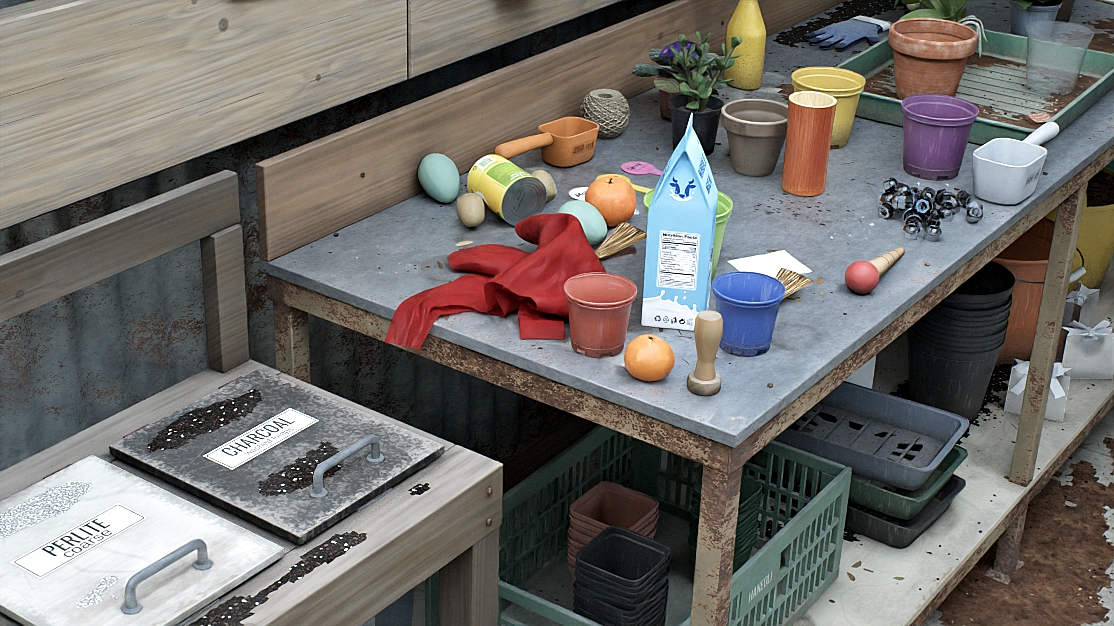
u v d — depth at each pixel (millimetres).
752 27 2931
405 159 2439
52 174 1943
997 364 3482
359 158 2352
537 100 2679
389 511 1935
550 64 2680
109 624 1698
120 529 1852
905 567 2807
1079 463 3520
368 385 2757
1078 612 3042
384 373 2773
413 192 2478
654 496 2923
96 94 1964
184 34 2051
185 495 1953
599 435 2758
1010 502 3002
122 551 1815
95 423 2275
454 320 2118
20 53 1858
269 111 2214
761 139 2553
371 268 2251
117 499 1907
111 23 1952
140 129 2036
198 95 2100
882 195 2482
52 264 1934
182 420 2070
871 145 2745
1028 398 2983
